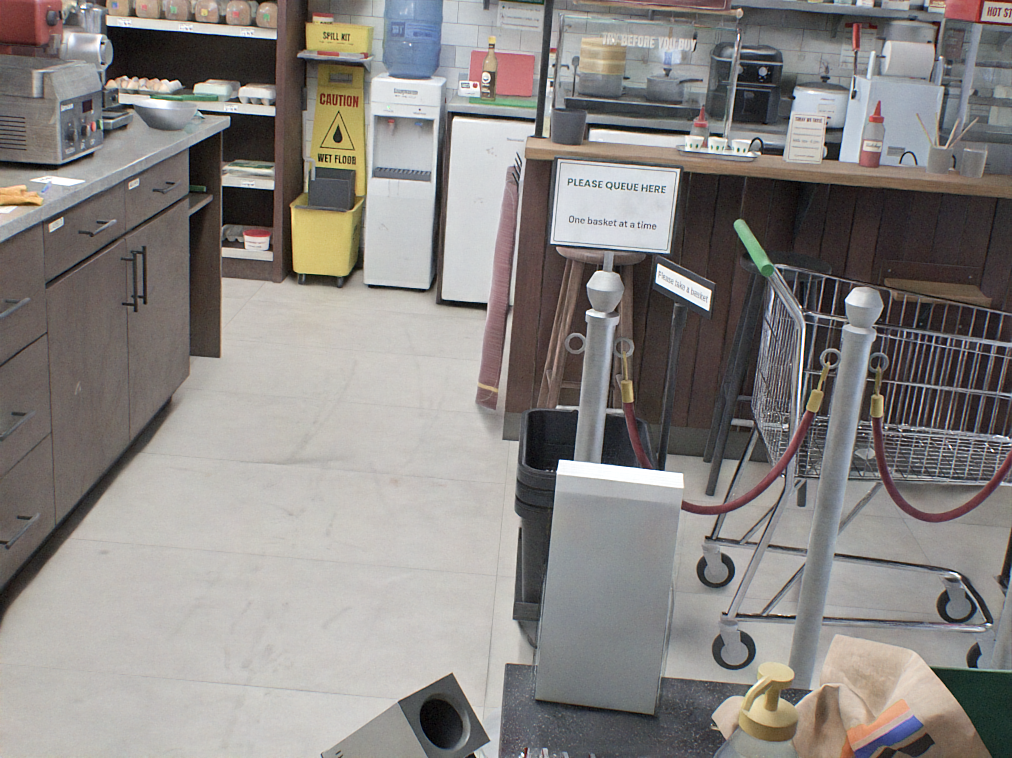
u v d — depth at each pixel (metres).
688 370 4.034
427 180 5.681
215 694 2.631
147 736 2.476
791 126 3.676
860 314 2.243
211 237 4.574
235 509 3.488
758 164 3.598
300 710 2.599
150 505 3.471
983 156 3.665
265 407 4.265
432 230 5.755
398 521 3.494
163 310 3.861
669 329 3.994
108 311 3.353
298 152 5.967
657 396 4.067
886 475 2.367
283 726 2.542
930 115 3.923
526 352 4.039
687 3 3.646
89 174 3.218
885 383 4.020
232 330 5.070
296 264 5.772
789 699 1.116
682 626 3.054
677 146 3.711
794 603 3.210
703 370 4.032
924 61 3.875
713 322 3.980
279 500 3.566
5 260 2.667
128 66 5.959
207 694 2.628
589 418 2.291
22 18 3.498
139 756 2.414
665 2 3.646
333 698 2.649
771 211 3.860
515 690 1.097
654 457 2.852
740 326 3.884
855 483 4.016
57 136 3.193
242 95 5.578
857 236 3.873
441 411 4.358
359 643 2.866
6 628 2.814
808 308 3.667
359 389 4.510
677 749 1.032
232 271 5.831
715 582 3.240
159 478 3.647
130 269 3.507
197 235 4.574
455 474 3.840
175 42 5.914
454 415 4.330
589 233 2.200
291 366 4.697
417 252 5.782
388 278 5.828
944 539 3.656
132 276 3.530
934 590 3.339
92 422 3.301
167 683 2.656
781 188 3.836
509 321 5.505
